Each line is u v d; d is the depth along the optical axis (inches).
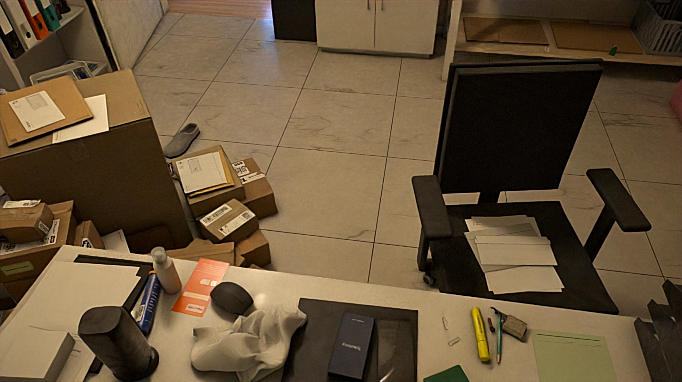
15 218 54.18
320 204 89.99
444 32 137.83
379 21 123.22
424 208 52.58
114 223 68.53
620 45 118.45
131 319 33.70
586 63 51.98
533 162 59.43
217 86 120.85
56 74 87.31
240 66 128.16
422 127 107.54
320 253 81.43
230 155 100.78
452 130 55.40
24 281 56.09
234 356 35.56
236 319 40.34
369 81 122.10
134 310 41.04
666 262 79.53
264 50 134.65
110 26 115.52
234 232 74.43
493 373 36.76
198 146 103.08
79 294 41.78
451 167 59.28
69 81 66.86
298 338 38.78
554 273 56.10
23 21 96.17
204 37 140.79
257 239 76.91
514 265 56.83
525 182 61.66
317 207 89.42
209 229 74.45
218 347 36.09
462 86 51.50
